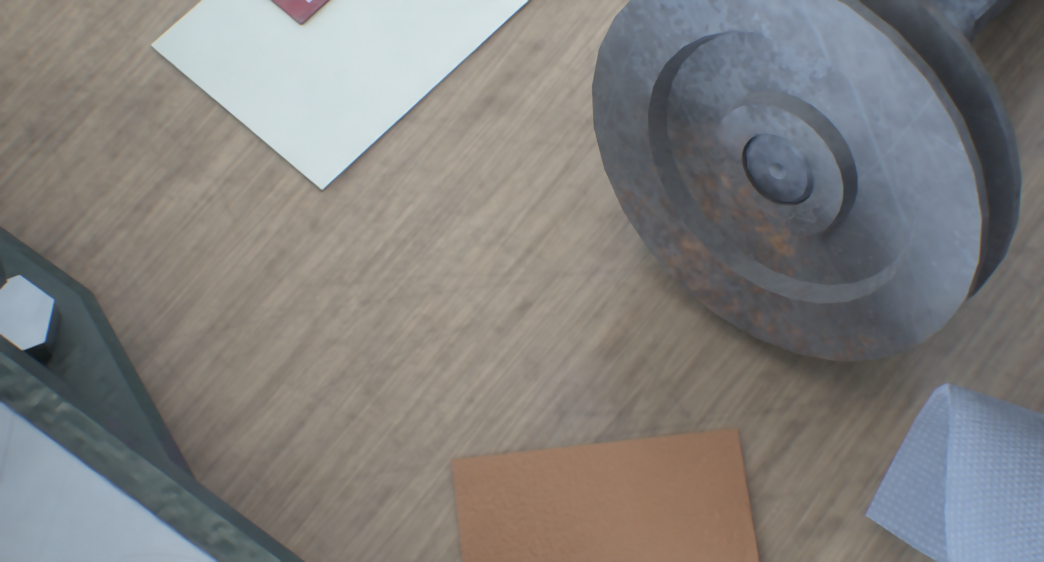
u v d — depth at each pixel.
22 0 0.560
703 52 0.484
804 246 0.495
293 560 0.402
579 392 0.515
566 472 0.506
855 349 0.496
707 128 0.494
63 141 0.543
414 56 0.550
